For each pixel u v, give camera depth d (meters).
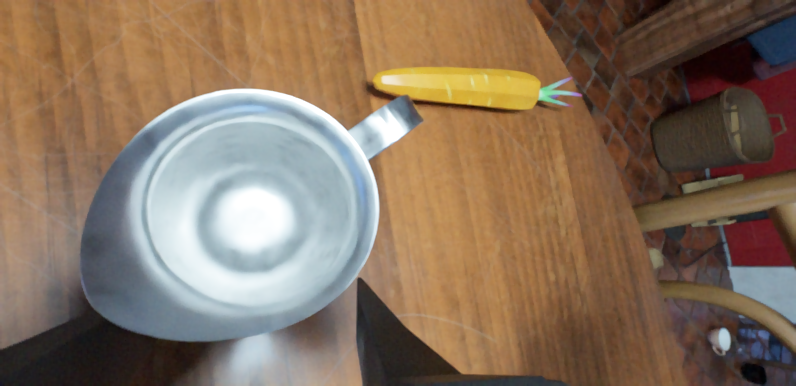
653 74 1.857
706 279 1.879
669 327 0.335
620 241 0.321
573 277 0.283
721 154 1.589
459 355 0.221
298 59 0.204
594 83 1.688
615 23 1.877
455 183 0.243
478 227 0.246
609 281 0.304
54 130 0.147
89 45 0.158
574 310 0.277
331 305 0.189
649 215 0.361
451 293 0.226
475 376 0.063
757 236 1.927
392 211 0.216
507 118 0.278
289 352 0.175
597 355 0.281
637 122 1.813
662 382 0.315
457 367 0.219
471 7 0.280
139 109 0.163
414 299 0.213
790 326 0.321
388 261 0.209
